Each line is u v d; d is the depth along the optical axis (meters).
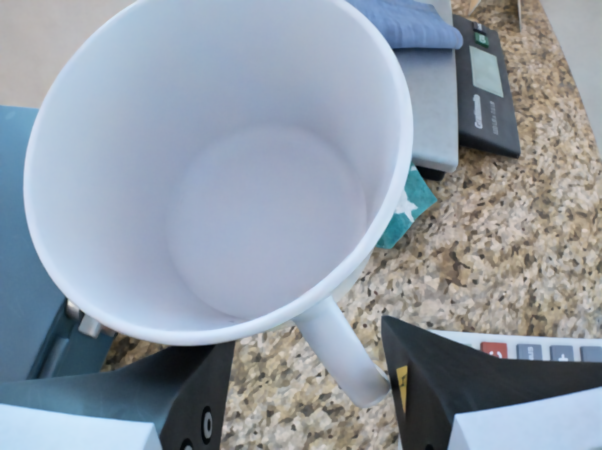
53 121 0.086
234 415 0.217
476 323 0.244
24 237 0.204
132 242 0.119
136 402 0.060
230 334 0.066
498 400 0.056
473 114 0.312
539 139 0.332
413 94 0.301
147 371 0.074
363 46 0.083
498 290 0.255
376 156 0.106
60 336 0.181
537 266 0.264
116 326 0.068
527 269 0.263
